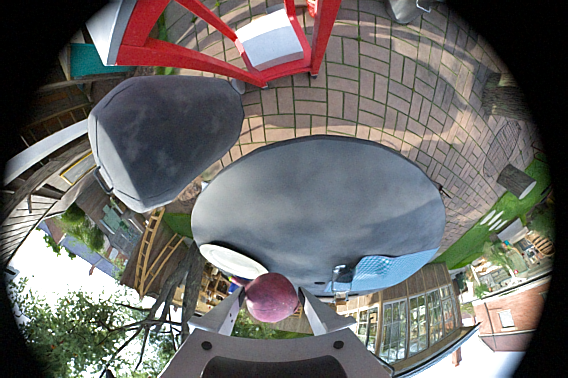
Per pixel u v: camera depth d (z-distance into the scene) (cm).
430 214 11.0
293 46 14.3
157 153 19.7
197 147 33.5
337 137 9.9
